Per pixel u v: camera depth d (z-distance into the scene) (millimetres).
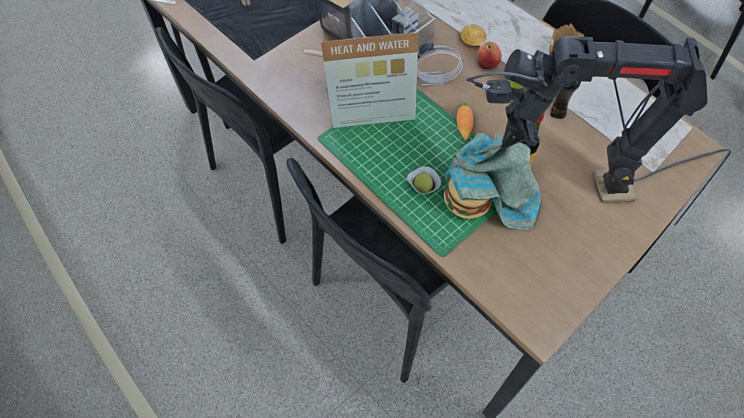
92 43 2819
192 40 1771
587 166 1382
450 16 1675
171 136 2456
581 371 1842
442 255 1283
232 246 2165
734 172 2196
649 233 1278
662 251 2041
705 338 1856
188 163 2375
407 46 1259
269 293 2059
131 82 2645
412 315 1472
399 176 1395
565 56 997
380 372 1891
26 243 2225
